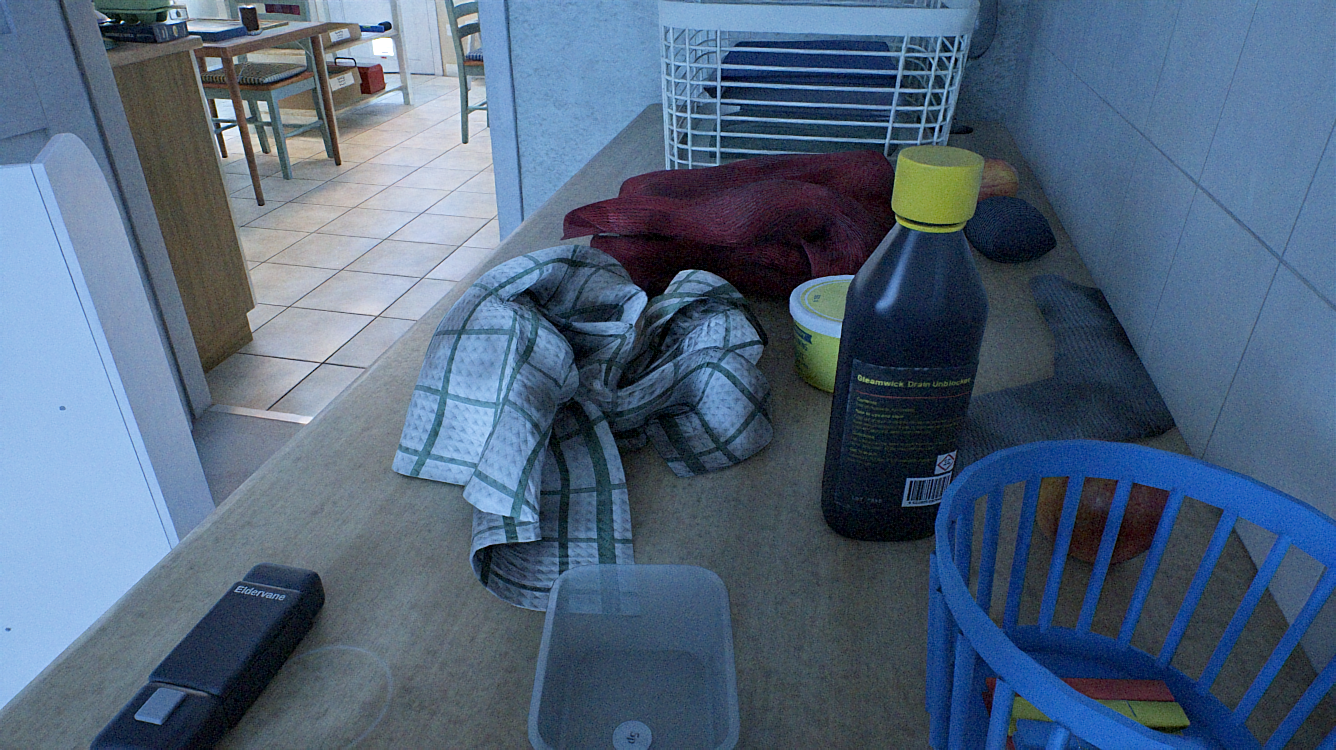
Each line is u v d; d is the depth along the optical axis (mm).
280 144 4068
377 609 452
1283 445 470
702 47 955
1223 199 578
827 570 480
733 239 756
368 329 2747
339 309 2877
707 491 543
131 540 1169
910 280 421
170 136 2245
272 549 493
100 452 1097
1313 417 445
